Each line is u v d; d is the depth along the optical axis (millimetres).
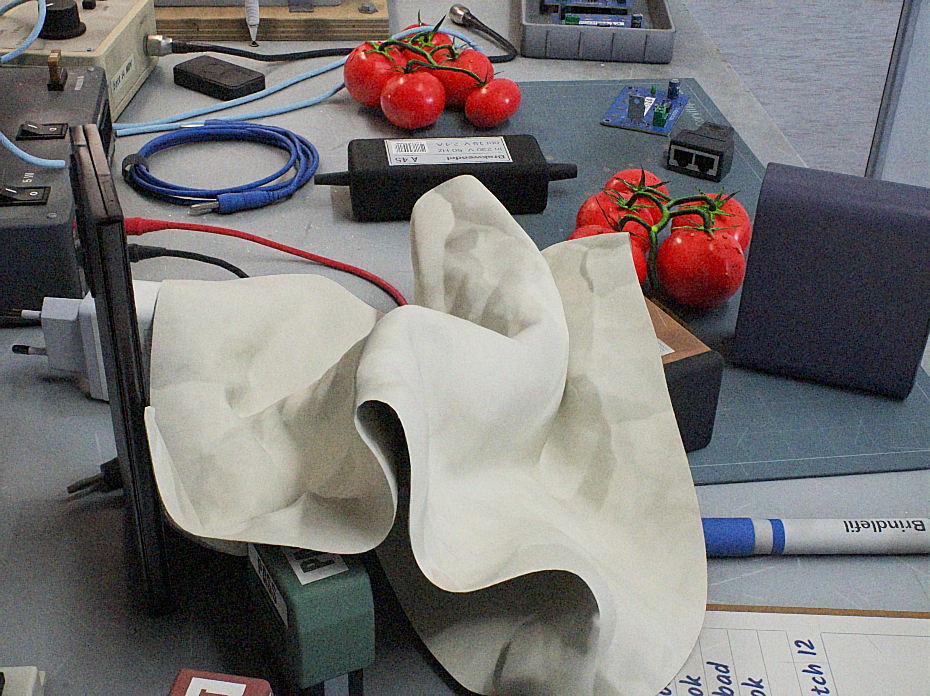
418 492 373
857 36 2376
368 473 431
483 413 439
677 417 514
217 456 486
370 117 824
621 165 769
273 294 551
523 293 487
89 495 500
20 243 574
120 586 459
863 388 569
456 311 509
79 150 397
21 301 590
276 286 561
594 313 506
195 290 532
